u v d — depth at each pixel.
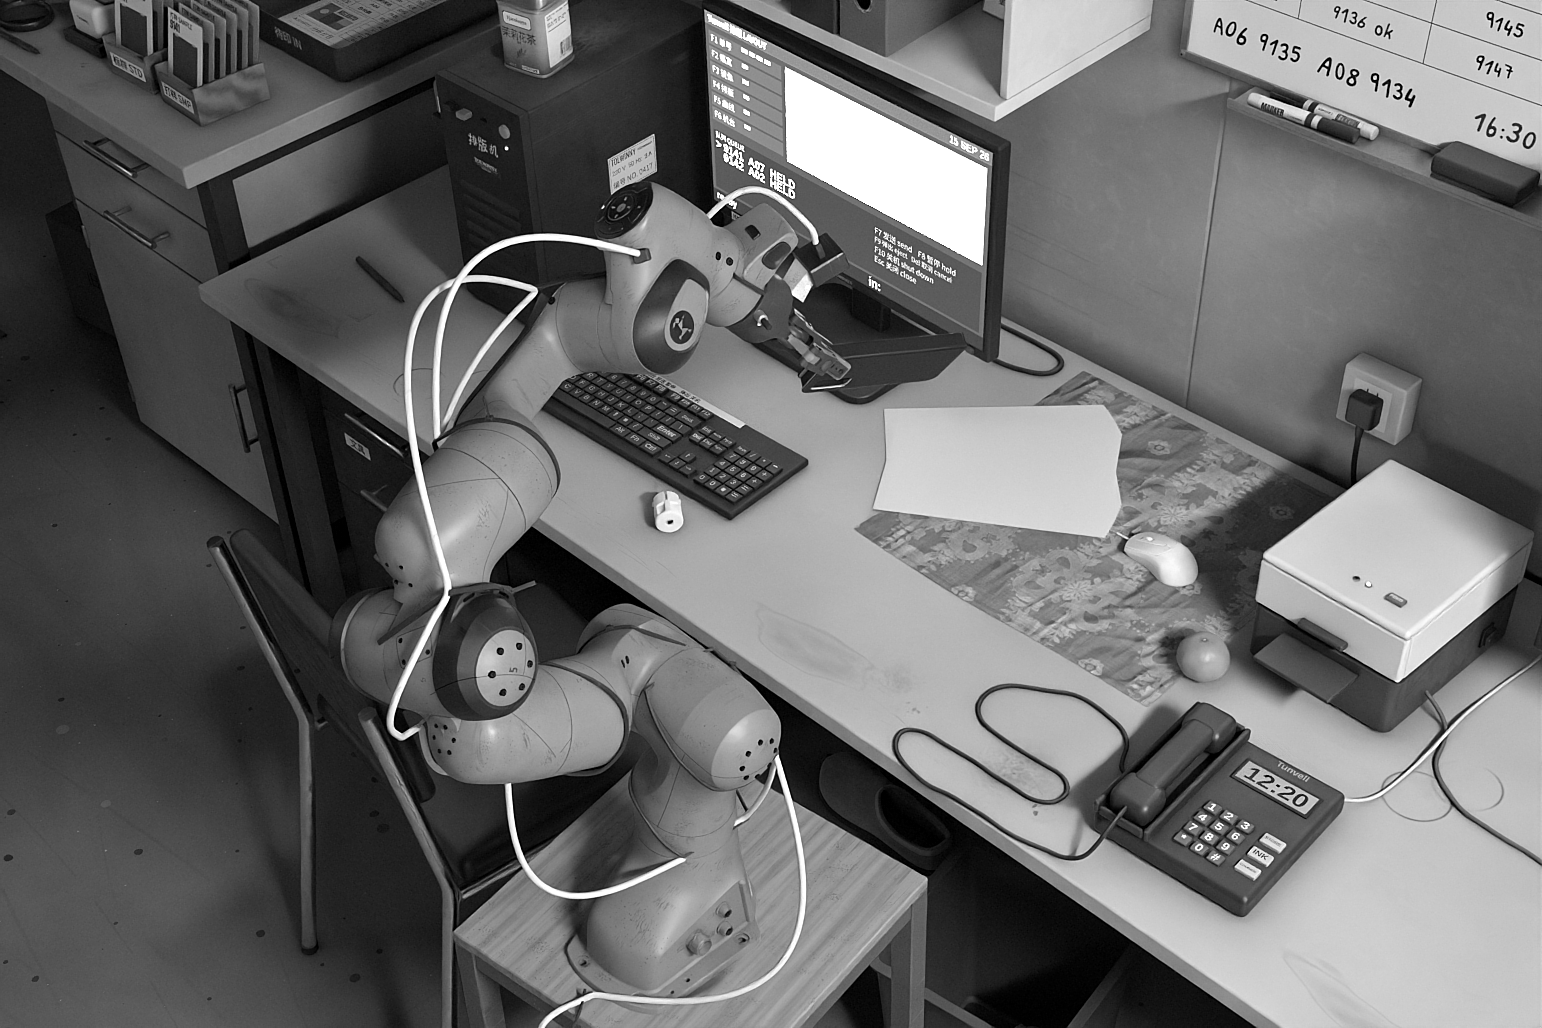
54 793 3.442
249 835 3.362
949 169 2.676
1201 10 2.573
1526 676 2.506
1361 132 2.465
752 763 2.110
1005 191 2.643
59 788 3.449
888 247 2.840
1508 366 2.525
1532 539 2.625
